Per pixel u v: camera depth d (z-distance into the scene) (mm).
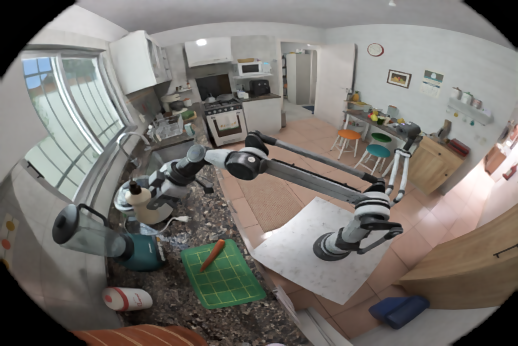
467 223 981
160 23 730
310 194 1717
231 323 239
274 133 2839
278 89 2605
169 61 1523
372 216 231
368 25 1011
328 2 556
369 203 246
